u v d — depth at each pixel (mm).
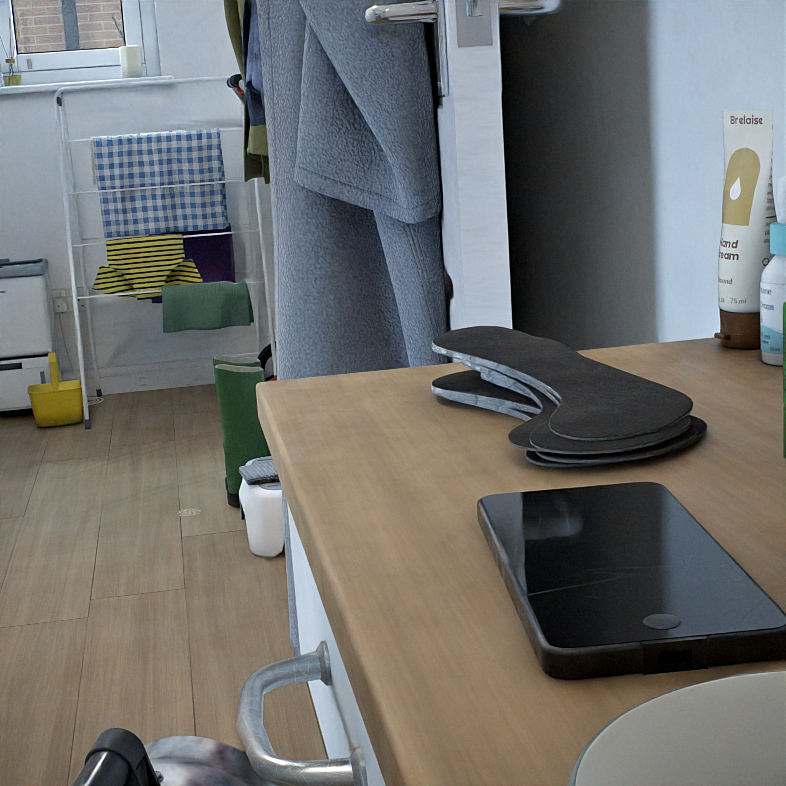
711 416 637
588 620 381
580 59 1223
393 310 1294
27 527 3227
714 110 942
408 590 440
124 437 4062
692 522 459
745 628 368
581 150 1248
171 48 4525
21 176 4522
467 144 991
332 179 1196
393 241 1222
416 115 1157
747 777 287
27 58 4598
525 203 1460
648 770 280
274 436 664
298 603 784
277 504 2891
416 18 1019
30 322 4345
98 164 4227
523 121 1434
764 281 732
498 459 588
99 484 3563
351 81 1144
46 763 2034
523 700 355
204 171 4286
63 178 4201
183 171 4282
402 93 1150
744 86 889
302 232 1249
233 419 3225
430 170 1169
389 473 577
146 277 4241
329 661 619
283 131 1253
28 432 4209
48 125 4505
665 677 363
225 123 4606
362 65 1142
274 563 2865
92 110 4520
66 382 4359
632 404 601
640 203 1108
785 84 831
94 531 3163
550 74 1320
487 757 326
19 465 3813
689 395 682
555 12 1028
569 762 320
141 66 4668
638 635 369
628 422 579
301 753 2017
